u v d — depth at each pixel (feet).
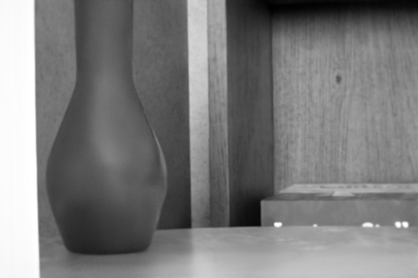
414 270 1.342
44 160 2.756
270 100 4.139
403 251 1.535
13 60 0.734
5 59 0.730
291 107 4.174
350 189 3.737
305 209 3.274
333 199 3.303
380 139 4.077
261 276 1.329
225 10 3.290
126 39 1.603
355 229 1.855
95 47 1.583
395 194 3.449
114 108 1.569
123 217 1.549
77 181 1.535
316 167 4.151
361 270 1.357
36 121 2.703
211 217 3.317
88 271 1.397
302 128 4.164
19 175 0.738
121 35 1.594
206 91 4.360
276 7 4.182
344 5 4.104
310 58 4.148
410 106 4.040
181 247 1.648
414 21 4.028
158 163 1.592
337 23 4.114
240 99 3.511
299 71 4.162
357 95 4.098
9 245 0.732
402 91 4.048
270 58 4.154
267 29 4.091
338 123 4.122
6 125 0.731
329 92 4.130
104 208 1.536
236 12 3.462
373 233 1.784
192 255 1.549
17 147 0.737
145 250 1.617
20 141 0.738
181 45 4.254
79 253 1.582
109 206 1.536
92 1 1.580
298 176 4.173
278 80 4.187
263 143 3.961
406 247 1.580
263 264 1.438
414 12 4.027
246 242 1.699
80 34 1.597
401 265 1.391
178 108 4.194
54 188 1.568
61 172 1.553
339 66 4.116
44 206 2.750
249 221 3.651
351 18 4.098
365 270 1.356
